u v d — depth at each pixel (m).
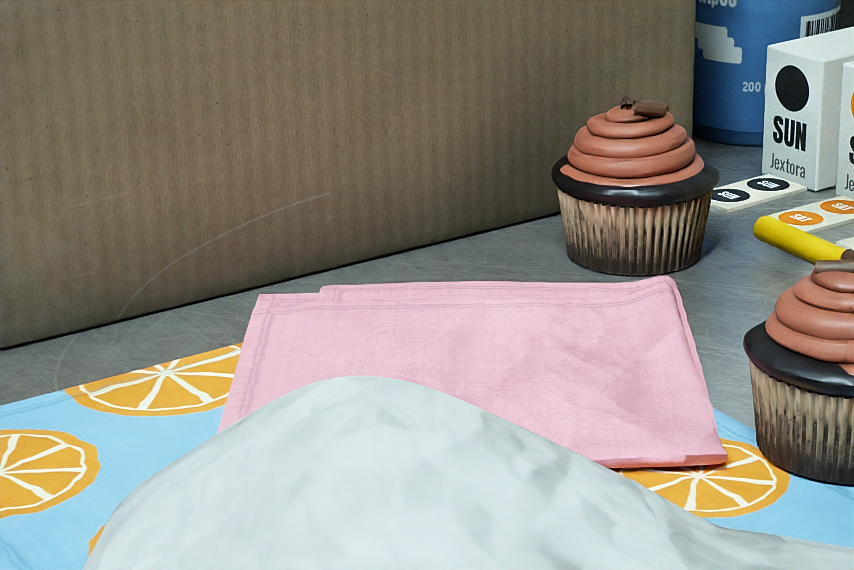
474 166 0.778
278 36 0.710
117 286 0.703
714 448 0.578
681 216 0.733
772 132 0.844
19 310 0.684
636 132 0.730
